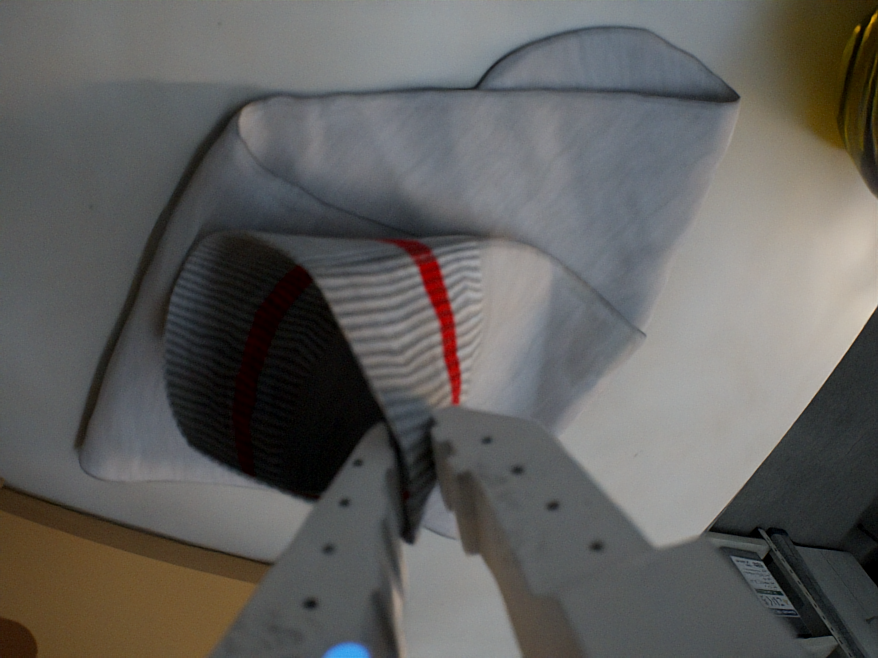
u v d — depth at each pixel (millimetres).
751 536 1927
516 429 102
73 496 183
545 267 165
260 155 142
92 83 125
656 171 158
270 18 129
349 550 81
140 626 161
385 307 114
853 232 200
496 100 147
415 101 144
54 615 146
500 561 87
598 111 152
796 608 1782
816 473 1840
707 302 199
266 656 65
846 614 1717
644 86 154
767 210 186
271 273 151
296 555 81
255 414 160
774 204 185
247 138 139
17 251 140
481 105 147
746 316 207
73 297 151
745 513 1835
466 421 106
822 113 172
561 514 80
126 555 179
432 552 232
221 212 138
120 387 154
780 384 231
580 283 172
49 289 148
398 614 91
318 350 169
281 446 167
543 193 161
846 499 2009
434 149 150
